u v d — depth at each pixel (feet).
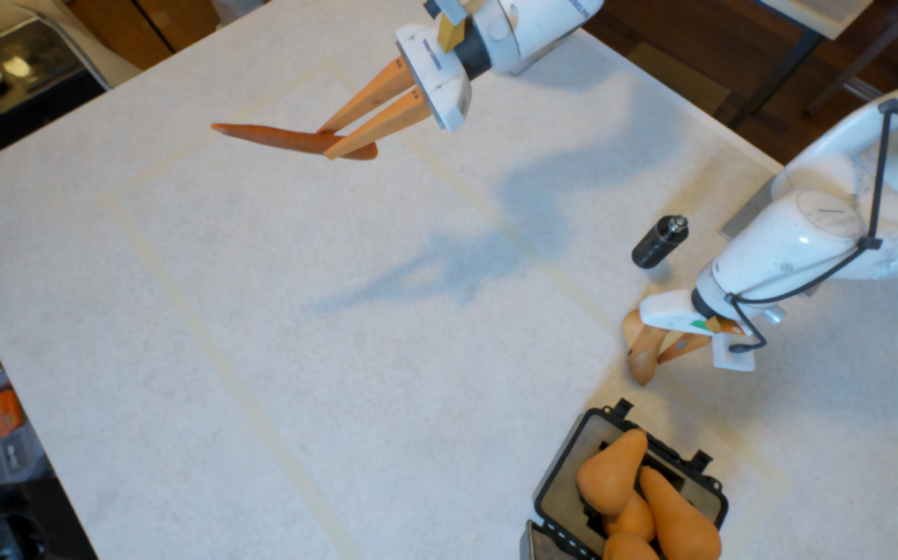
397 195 2.507
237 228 2.435
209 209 2.485
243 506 1.902
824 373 2.094
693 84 6.184
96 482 1.946
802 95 6.498
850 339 2.156
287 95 2.807
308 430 2.020
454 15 1.189
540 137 2.655
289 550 1.837
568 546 1.633
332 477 1.943
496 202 2.481
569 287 2.277
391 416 2.040
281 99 2.795
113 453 1.991
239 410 2.058
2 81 4.317
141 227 2.445
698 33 7.019
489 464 1.956
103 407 2.070
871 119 1.157
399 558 1.821
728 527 1.851
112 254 2.382
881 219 1.129
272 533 1.861
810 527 1.848
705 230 2.398
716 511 1.692
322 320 2.224
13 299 2.287
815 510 1.872
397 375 2.113
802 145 6.148
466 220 2.439
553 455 1.967
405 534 1.855
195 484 1.938
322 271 2.329
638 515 1.653
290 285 2.300
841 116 6.338
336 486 1.929
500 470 1.946
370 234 2.411
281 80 2.857
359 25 3.047
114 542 1.855
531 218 2.439
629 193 2.495
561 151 2.613
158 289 2.299
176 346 2.180
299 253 2.371
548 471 1.860
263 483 1.936
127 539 1.859
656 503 1.647
